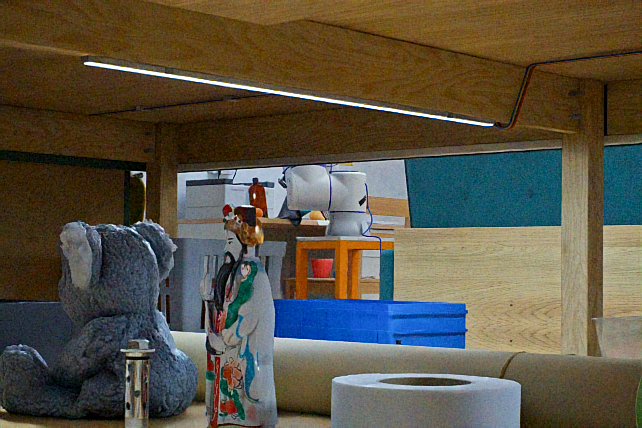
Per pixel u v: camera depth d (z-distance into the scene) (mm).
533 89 2156
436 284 3789
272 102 2647
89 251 1225
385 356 1240
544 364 1132
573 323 2251
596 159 2265
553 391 1110
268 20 1474
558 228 3513
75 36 1479
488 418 1019
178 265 2448
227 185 6464
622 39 1878
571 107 2241
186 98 2604
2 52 2072
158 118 2962
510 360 1155
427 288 3811
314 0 1360
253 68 1684
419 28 1815
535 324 3551
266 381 1058
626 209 3435
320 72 1777
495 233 3654
